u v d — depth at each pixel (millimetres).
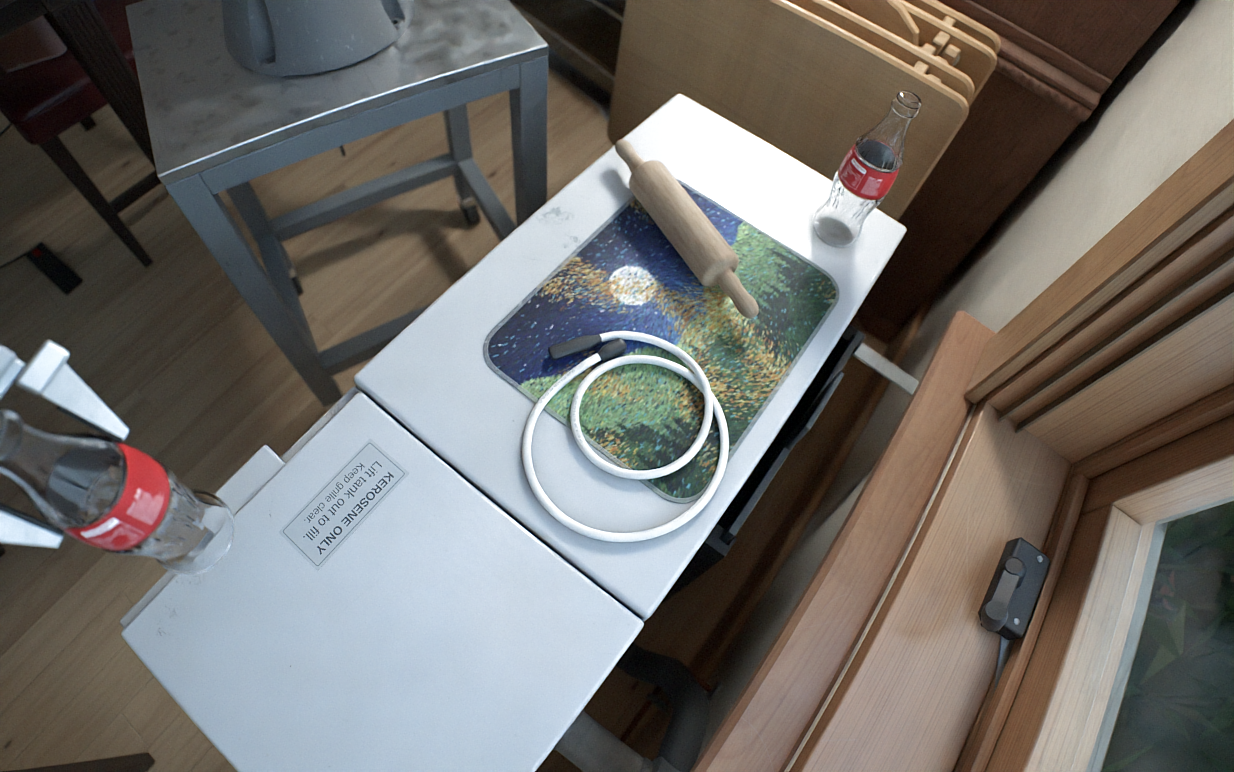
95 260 1287
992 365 567
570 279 565
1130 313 415
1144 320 399
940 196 1038
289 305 1042
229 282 1292
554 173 1516
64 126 958
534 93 760
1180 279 373
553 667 417
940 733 434
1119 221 502
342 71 658
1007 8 769
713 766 433
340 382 1209
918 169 738
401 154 1506
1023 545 487
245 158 614
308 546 436
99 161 1427
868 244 623
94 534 249
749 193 639
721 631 972
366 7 636
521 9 1598
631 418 508
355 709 390
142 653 387
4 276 1245
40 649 916
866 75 696
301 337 900
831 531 837
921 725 436
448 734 389
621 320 550
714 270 544
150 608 402
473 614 428
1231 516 1146
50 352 237
